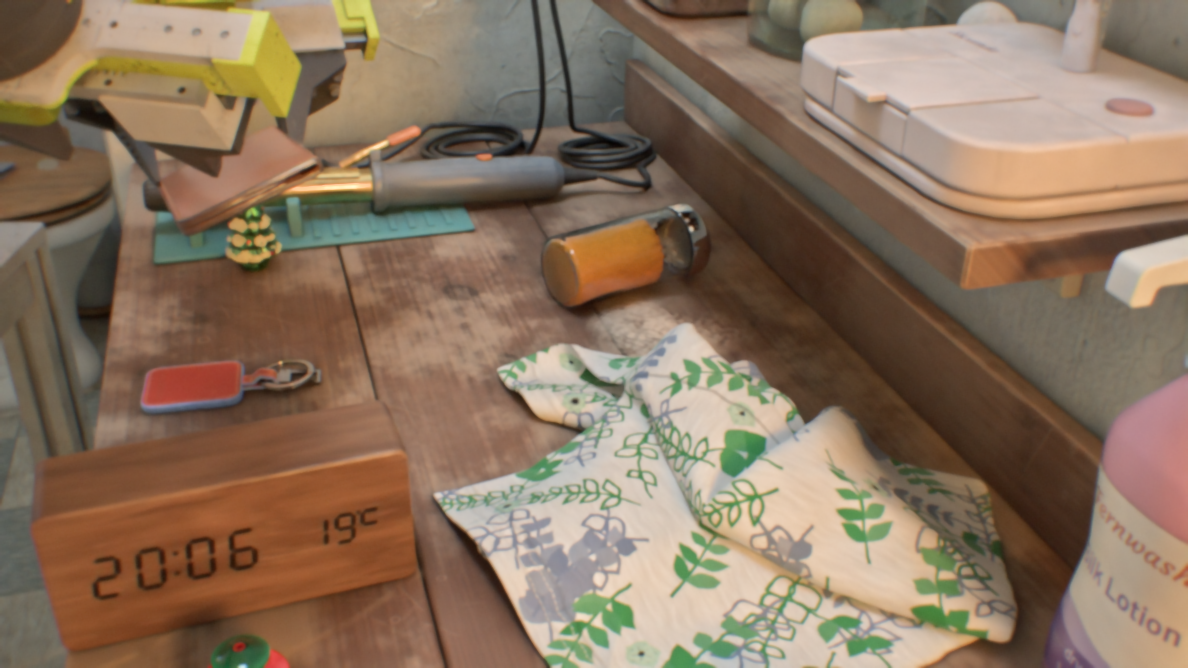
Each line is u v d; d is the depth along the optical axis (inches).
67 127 97.98
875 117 17.18
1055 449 21.33
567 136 42.03
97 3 15.51
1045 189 15.30
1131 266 13.56
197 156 17.43
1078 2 17.55
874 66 18.06
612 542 20.46
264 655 17.39
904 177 16.63
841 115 18.16
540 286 31.30
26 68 15.10
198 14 15.30
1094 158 15.30
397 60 41.05
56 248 80.31
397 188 34.58
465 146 40.94
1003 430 22.82
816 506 20.48
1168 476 15.16
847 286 28.26
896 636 19.52
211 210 19.89
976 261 15.03
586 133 40.35
